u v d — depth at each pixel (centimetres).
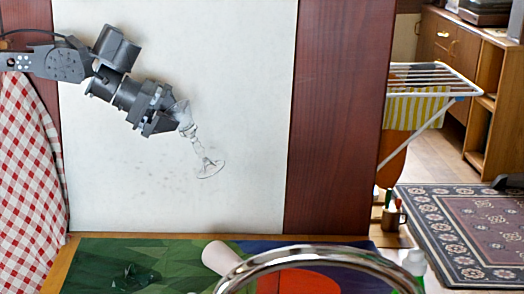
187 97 144.2
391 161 291.2
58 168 155.5
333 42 135.2
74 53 120.8
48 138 152.4
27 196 152.0
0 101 146.5
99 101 147.6
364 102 139.0
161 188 153.7
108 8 139.2
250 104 142.8
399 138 288.1
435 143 492.3
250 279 77.2
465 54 456.6
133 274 138.4
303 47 136.4
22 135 146.8
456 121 537.3
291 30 135.5
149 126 122.9
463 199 397.2
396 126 266.7
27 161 148.6
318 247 74.9
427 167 449.5
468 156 447.7
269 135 144.9
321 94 139.7
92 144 151.9
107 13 139.6
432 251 341.1
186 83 143.0
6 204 153.2
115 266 143.3
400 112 264.3
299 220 151.7
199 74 141.8
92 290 134.6
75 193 157.5
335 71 137.4
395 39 573.2
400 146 266.7
